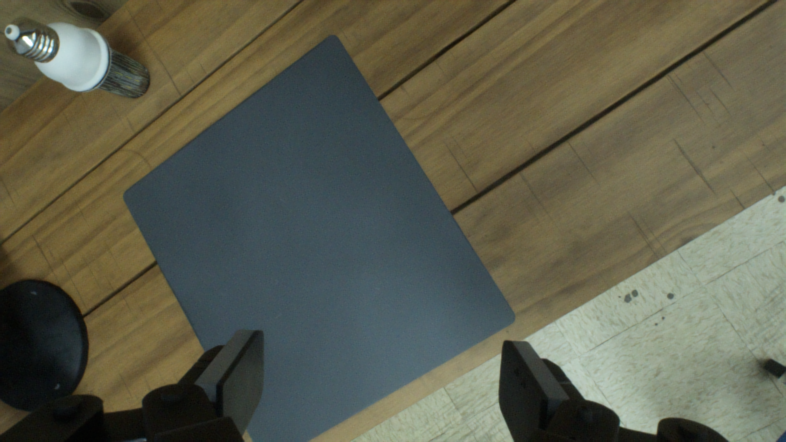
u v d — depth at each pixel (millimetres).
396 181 380
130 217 438
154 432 90
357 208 387
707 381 1060
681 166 337
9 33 326
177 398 101
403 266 378
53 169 458
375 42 389
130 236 437
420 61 380
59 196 459
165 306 428
